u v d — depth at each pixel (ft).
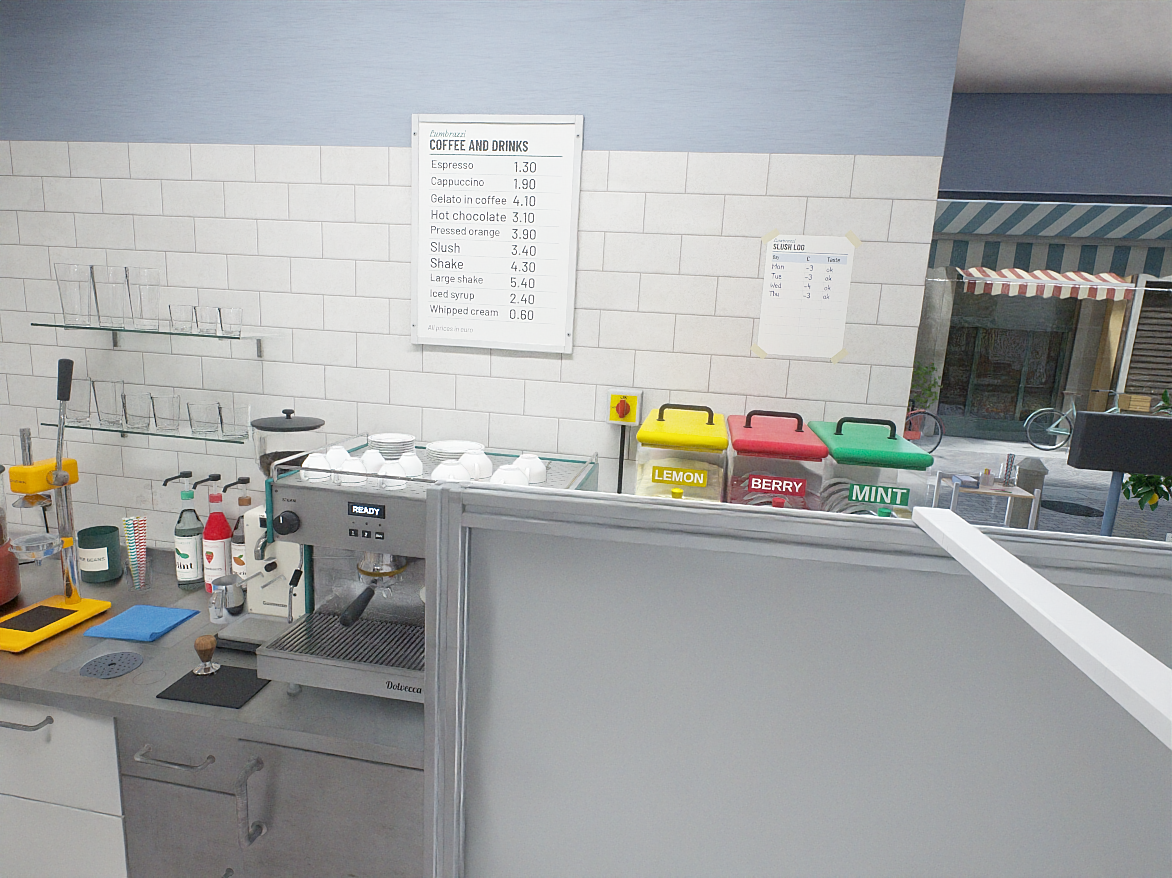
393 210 6.058
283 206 6.225
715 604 2.456
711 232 5.636
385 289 6.200
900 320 5.509
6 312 6.924
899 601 2.364
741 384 5.811
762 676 2.481
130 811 5.142
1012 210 16.429
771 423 5.136
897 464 4.247
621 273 5.818
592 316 5.924
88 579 6.746
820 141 5.377
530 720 2.641
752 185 5.519
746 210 5.560
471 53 5.708
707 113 5.481
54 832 5.313
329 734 4.618
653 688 2.547
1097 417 4.987
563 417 6.128
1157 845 2.395
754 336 5.724
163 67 6.186
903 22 5.138
